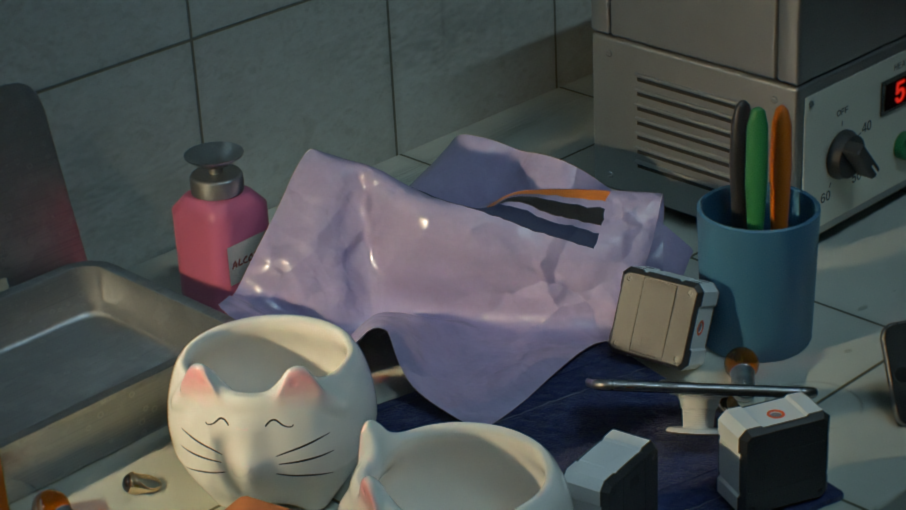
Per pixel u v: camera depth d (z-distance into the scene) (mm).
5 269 1430
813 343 1390
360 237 1439
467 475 1157
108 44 1475
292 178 1443
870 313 1426
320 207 1428
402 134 1722
